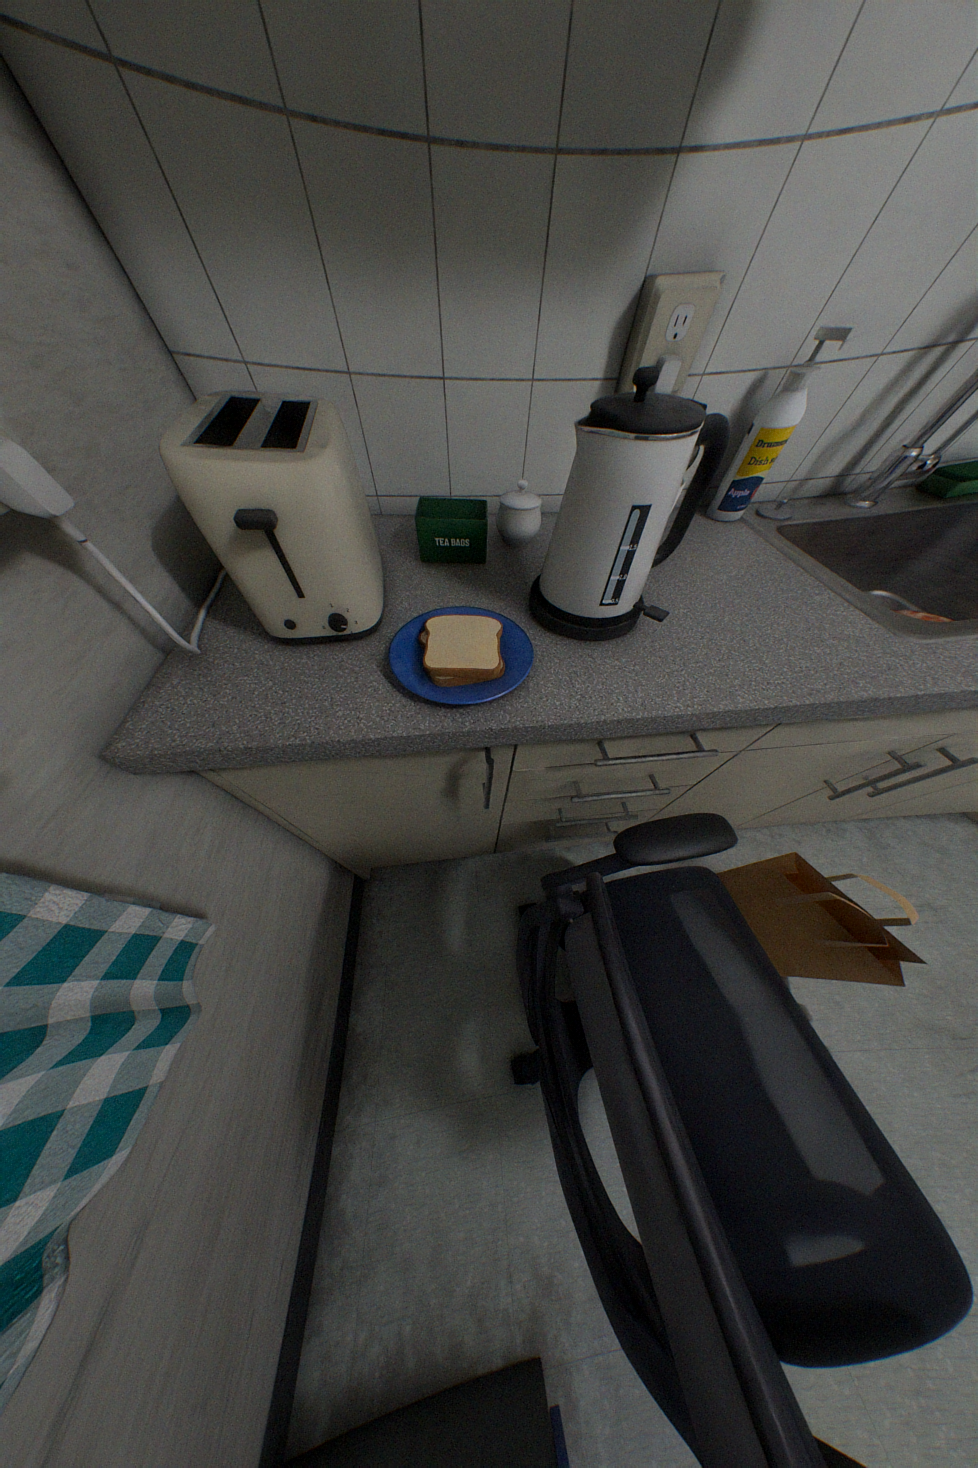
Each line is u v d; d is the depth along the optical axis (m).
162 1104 0.403
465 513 0.595
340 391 0.549
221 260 0.463
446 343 0.522
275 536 0.340
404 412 0.573
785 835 1.262
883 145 0.478
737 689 0.426
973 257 0.560
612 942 0.264
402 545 0.621
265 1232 0.582
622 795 0.612
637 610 0.490
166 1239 0.418
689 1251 0.193
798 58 0.431
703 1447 0.187
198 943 0.376
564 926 0.693
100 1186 0.288
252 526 0.309
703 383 0.596
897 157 0.486
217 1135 0.479
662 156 0.448
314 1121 0.731
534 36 0.398
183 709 0.381
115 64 0.396
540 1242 0.746
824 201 0.494
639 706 0.405
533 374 0.557
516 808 0.717
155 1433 0.429
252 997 0.545
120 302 0.456
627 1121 0.221
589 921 0.281
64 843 0.317
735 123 0.445
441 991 0.958
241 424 0.416
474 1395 0.662
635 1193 0.214
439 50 0.396
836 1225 0.468
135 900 0.321
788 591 0.559
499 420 0.594
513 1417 0.632
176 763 0.366
